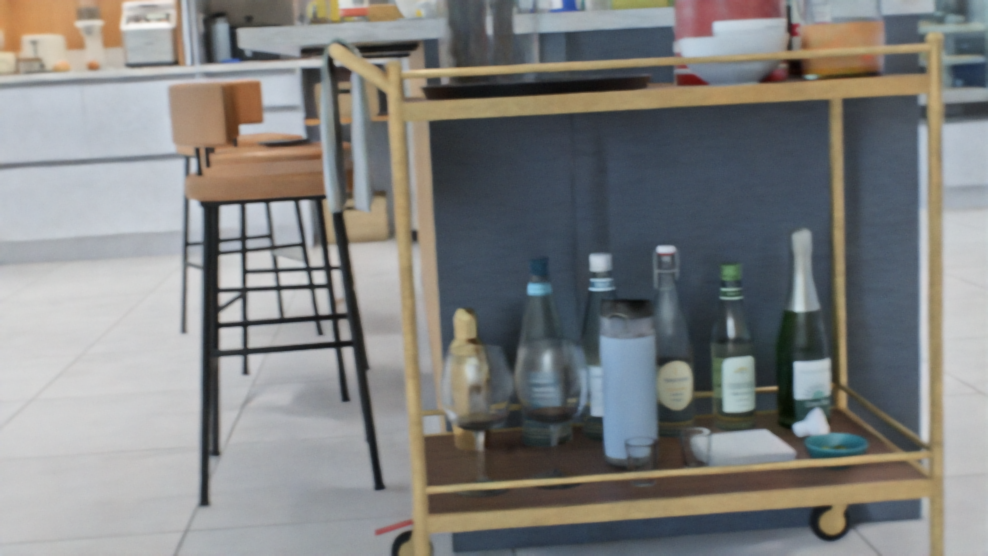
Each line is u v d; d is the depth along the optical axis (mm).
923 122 6828
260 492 2790
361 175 1906
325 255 3487
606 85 1860
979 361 3597
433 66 2260
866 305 2367
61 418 3503
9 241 6647
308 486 2814
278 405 3520
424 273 4076
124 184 6585
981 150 6820
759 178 2323
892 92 1814
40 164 6592
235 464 3002
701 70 1856
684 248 2332
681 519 2400
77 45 7052
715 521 2404
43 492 2869
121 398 3691
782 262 2346
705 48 1829
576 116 2288
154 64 6654
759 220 2333
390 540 2465
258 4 7092
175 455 3100
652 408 2016
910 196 2345
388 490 2759
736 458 1988
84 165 6560
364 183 1901
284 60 6604
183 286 4555
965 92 6749
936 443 1884
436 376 2987
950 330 4001
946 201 6901
